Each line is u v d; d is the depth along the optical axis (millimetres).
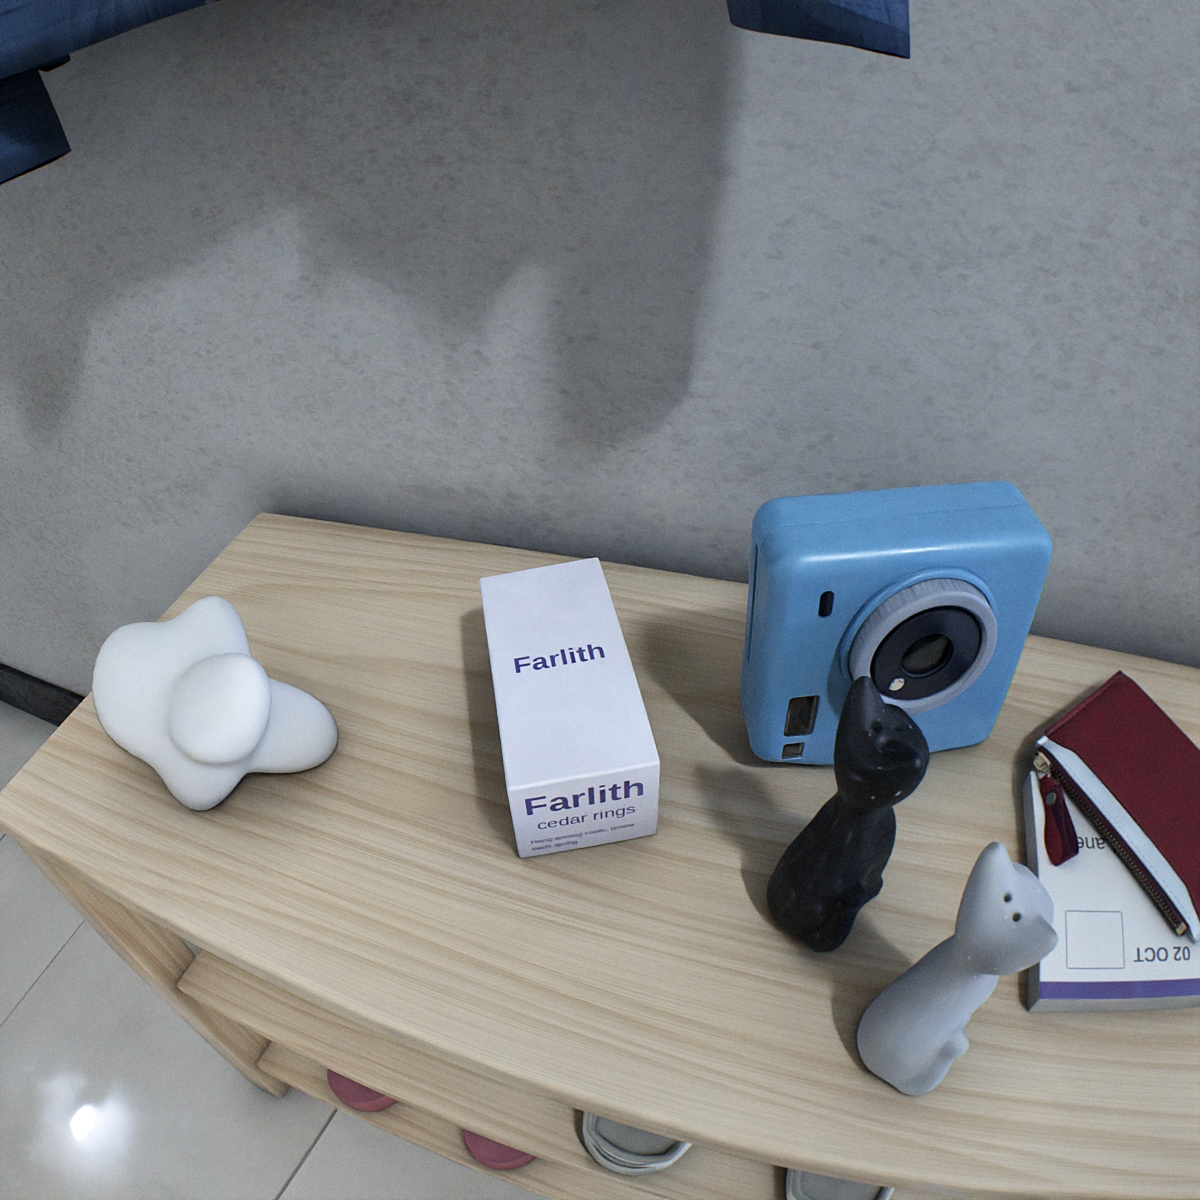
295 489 598
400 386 490
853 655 275
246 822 395
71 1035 794
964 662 263
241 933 346
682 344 380
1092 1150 155
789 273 327
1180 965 178
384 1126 582
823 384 351
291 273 474
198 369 568
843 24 168
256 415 569
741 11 191
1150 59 158
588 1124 390
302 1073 635
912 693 277
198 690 369
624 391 415
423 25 334
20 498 824
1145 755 246
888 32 166
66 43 330
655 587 450
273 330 511
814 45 252
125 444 668
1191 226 187
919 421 332
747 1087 238
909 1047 200
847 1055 232
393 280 443
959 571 248
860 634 271
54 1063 768
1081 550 310
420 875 350
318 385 522
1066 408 278
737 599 426
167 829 402
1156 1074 160
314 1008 512
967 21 205
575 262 382
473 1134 538
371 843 369
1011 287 265
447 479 519
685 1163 369
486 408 469
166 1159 665
